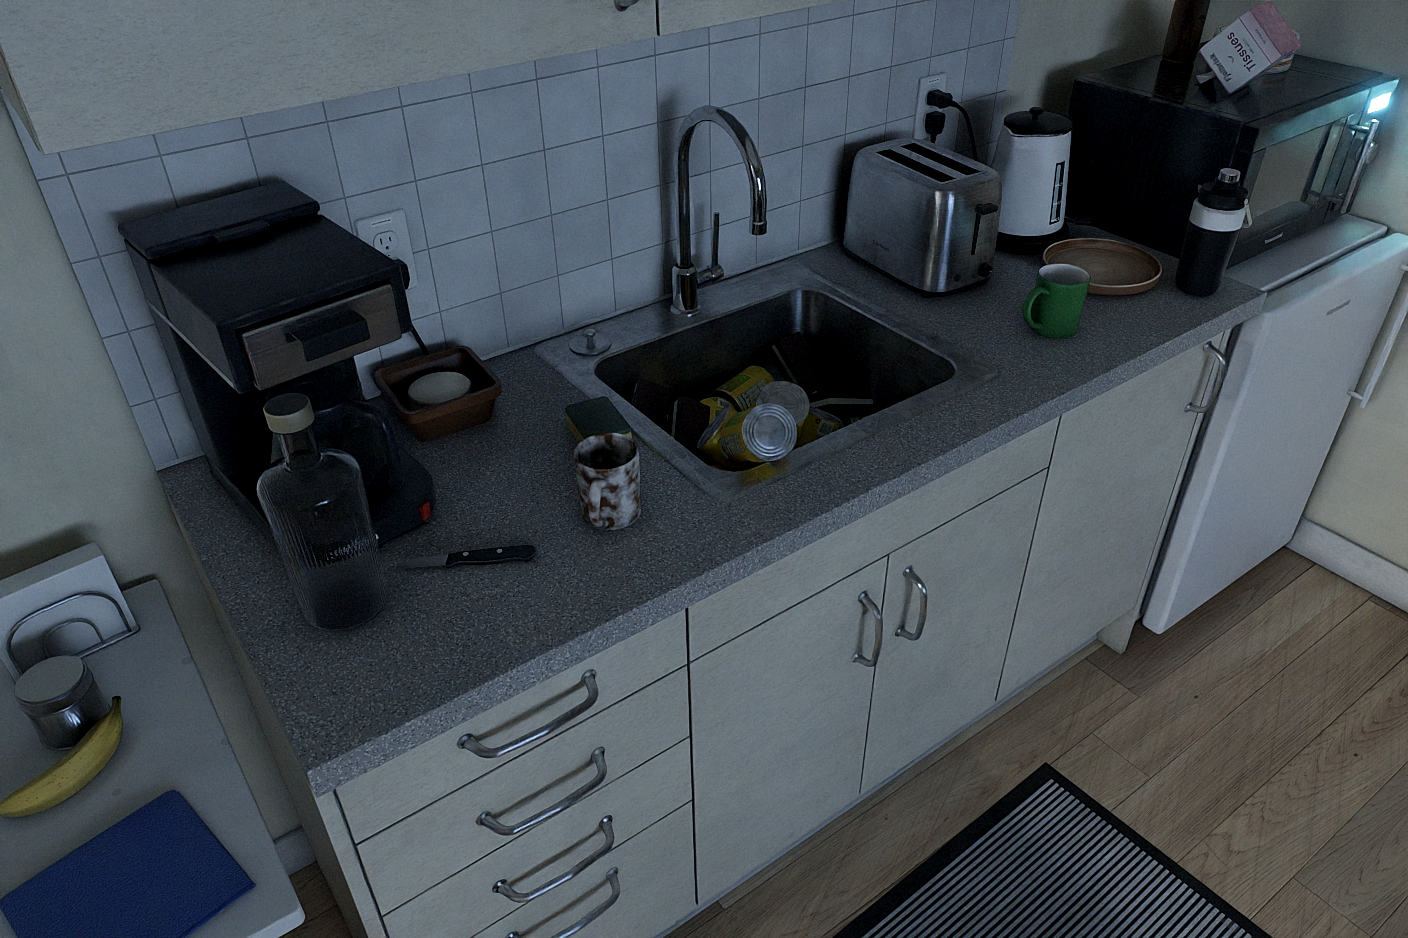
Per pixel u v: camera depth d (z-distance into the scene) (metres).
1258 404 1.978
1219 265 1.698
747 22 1.597
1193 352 1.782
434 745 1.120
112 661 1.314
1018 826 1.945
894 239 1.748
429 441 1.423
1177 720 2.152
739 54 1.616
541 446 1.409
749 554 1.228
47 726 1.176
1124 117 1.940
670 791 1.452
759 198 1.436
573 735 1.258
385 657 1.095
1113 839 1.919
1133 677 2.249
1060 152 1.805
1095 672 2.264
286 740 1.085
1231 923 1.790
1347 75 1.978
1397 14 1.996
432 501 1.279
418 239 1.444
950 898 1.836
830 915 1.814
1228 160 1.808
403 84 1.029
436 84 1.355
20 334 1.214
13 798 1.111
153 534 1.431
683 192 1.590
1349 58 2.091
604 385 1.531
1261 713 2.164
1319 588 2.468
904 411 1.460
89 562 1.280
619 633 1.153
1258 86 1.929
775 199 1.807
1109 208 2.036
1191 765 2.060
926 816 1.974
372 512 1.232
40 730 1.182
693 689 1.365
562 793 1.302
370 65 1.002
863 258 1.837
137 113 0.904
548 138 1.489
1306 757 2.071
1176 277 1.755
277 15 0.933
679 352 1.688
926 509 1.500
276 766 1.763
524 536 1.254
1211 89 1.919
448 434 1.435
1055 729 2.138
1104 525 1.910
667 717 1.360
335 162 1.325
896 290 1.775
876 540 1.459
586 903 1.462
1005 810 1.975
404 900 1.216
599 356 1.602
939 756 2.087
